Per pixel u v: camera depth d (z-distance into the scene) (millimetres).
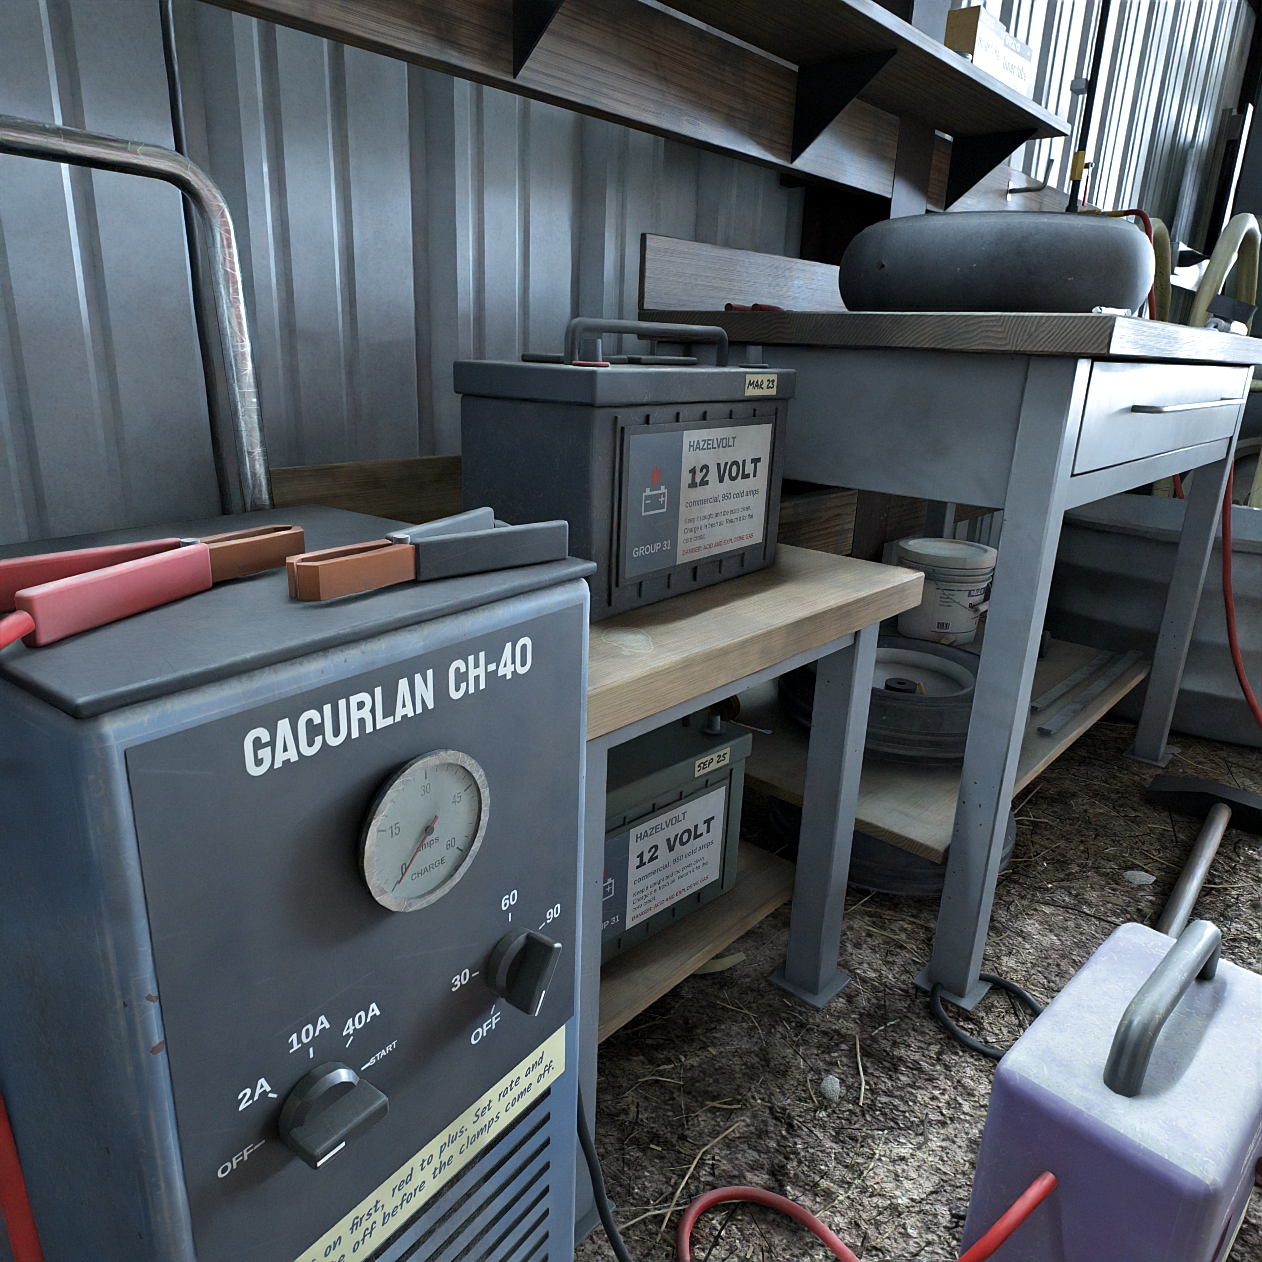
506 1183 605
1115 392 1057
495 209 1318
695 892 1081
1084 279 1093
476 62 1018
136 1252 411
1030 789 1753
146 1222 395
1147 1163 636
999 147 1818
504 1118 588
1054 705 1634
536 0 1010
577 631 545
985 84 1504
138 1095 373
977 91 1539
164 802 351
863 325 1051
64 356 958
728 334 1176
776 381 931
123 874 345
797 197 1885
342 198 1149
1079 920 1348
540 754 540
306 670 394
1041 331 925
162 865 356
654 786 976
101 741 328
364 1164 488
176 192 1002
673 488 832
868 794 1278
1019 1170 709
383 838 437
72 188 934
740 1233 852
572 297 1508
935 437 1059
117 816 338
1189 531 1761
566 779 568
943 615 1931
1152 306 2272
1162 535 1928
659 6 1468
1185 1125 655
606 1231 729
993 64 1684
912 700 1343
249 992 402
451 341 1323
